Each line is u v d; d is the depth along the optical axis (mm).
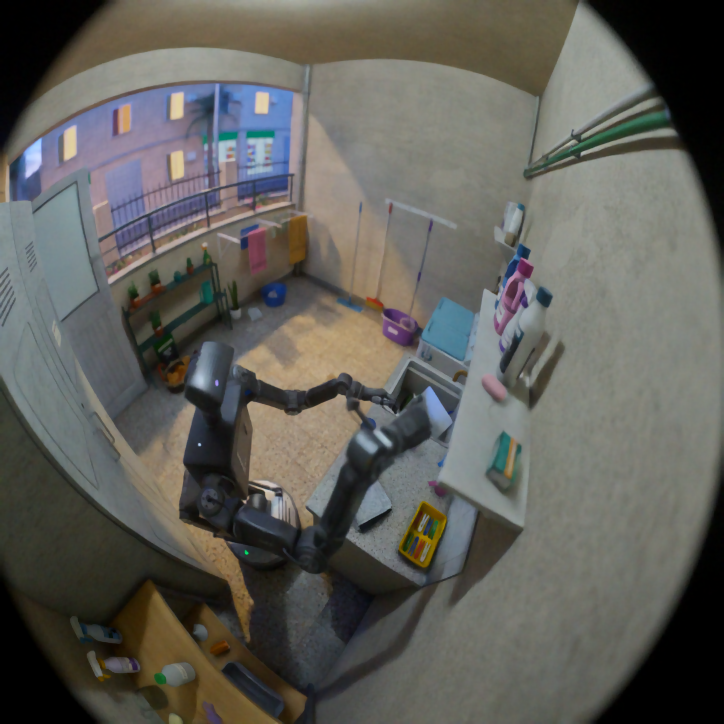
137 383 1914
